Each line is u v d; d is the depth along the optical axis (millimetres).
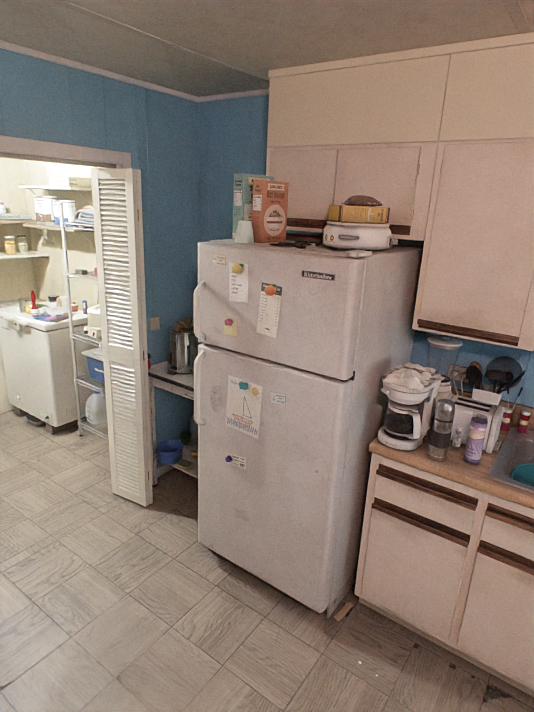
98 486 3134
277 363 1965
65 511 2872
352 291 1658
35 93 2090
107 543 2624
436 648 2083
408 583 2007
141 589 2326
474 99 1742
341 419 1813
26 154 2138
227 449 2207
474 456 1812
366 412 2017
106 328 2696
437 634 1980
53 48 2014
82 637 2060
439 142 1846
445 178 1845
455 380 2323
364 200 1868
